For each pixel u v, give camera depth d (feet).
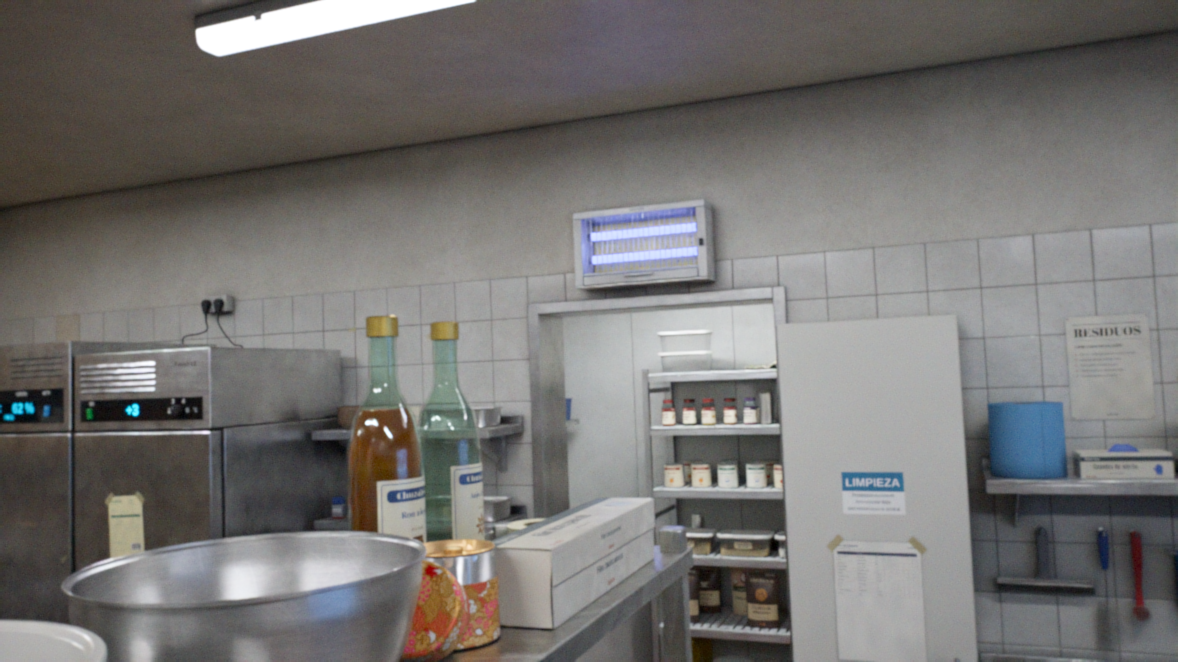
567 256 10.550
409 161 11.407
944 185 9.054
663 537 3.847
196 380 9.455
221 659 1.741
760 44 8.313
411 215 11.365
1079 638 8.450
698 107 10.033
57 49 7.774
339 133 10.721
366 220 11.614
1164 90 8.375
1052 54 8.736
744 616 15.680
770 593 14.473
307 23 6.826
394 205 11.465
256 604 1.753
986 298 8.863
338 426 11.318
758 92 9.755
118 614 1.753
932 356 7.356
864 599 7.471
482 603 2.604
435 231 11.226
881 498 7.457
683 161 10.073
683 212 9.932
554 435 10.844
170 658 1.735
